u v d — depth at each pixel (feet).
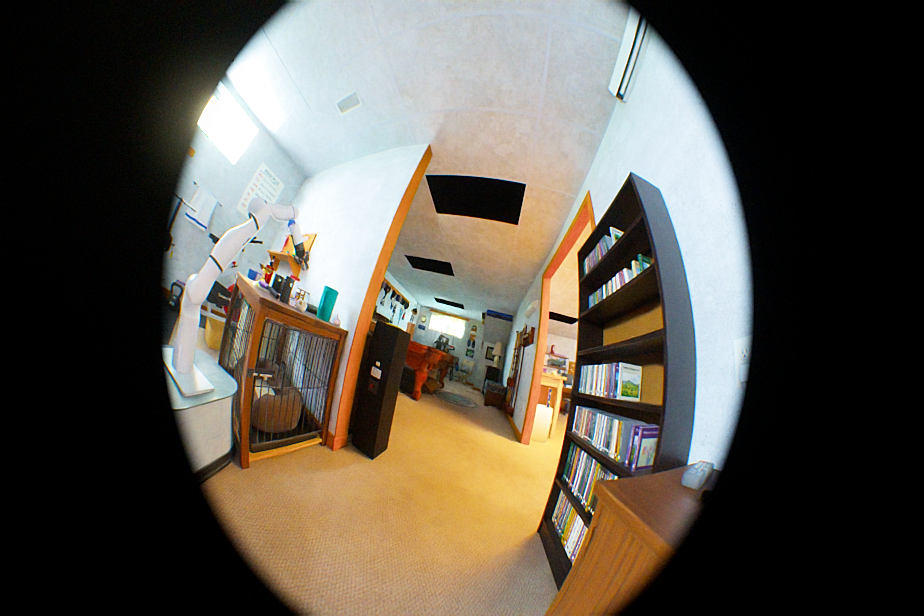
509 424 8.808
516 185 5.062
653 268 1.068
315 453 2.173
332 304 2.950
